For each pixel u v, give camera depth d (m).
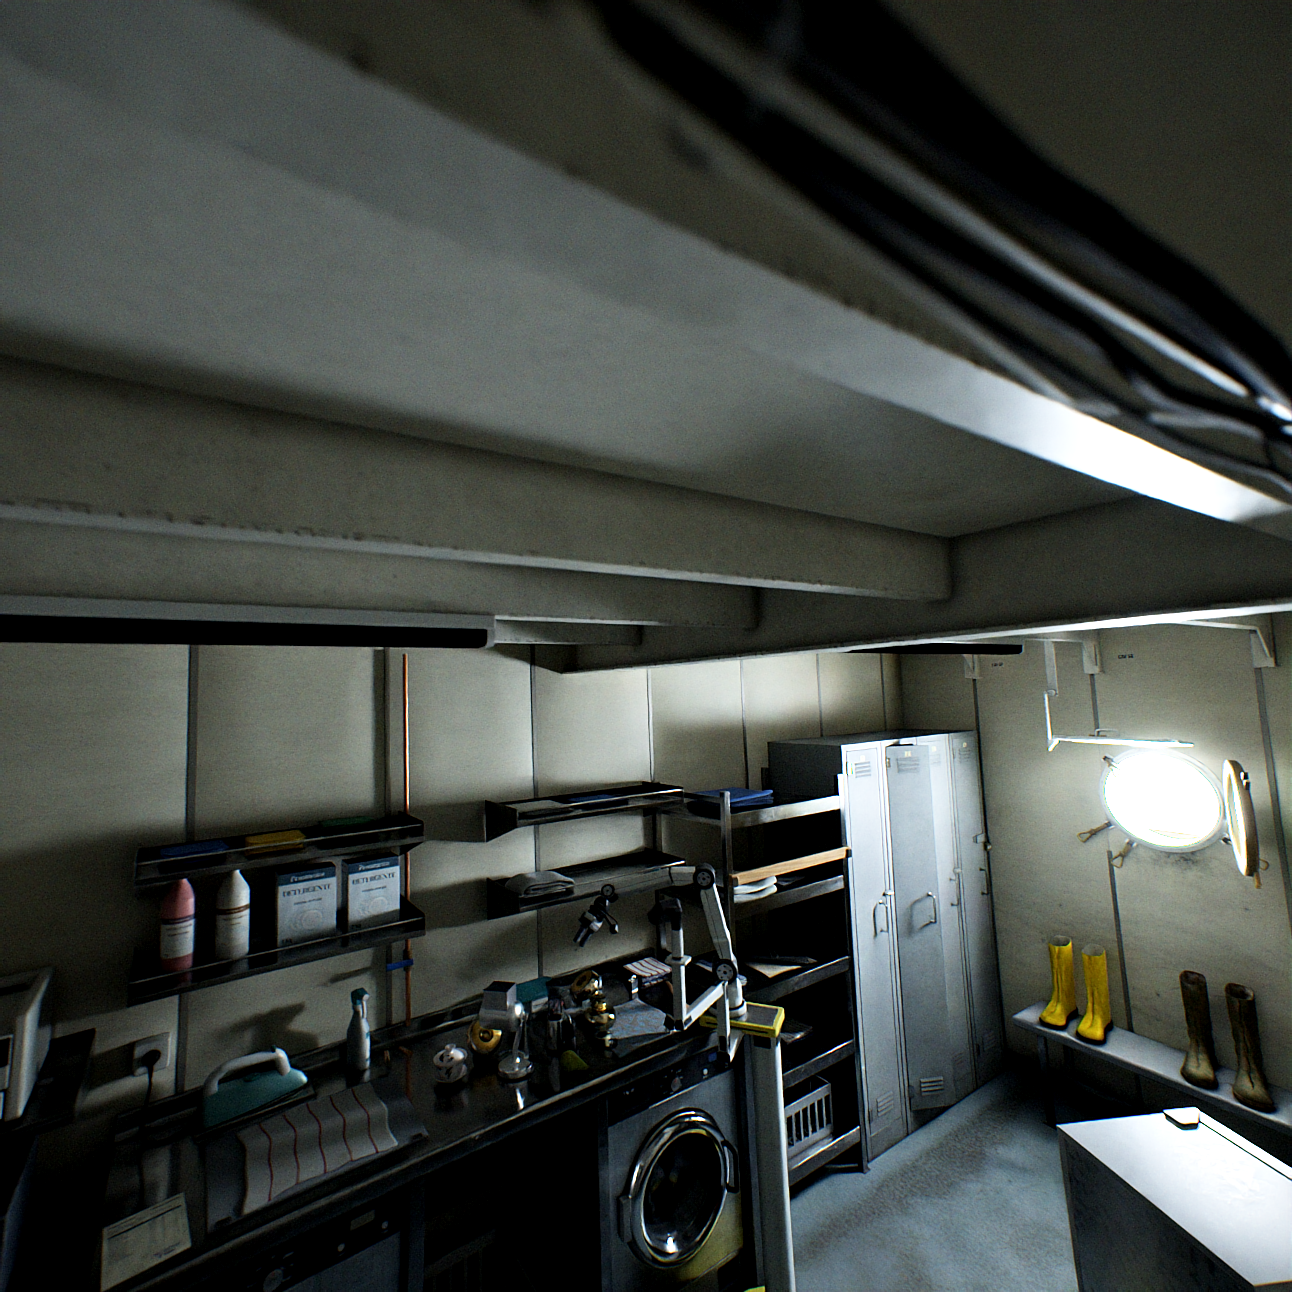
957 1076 3.413
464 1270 2.321
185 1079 2.026
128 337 0.593
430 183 0.249
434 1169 1.808
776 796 3.262
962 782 3.683
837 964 2.963
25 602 1.060
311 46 0.199
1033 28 0.348
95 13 0.191
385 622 1.369
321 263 0.500
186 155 0.404
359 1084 2.090
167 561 1.177
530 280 0.527
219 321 0.570
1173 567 1.169
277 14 0.193
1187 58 0.372
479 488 0.870
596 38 0.111
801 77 0.174
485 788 2.633
